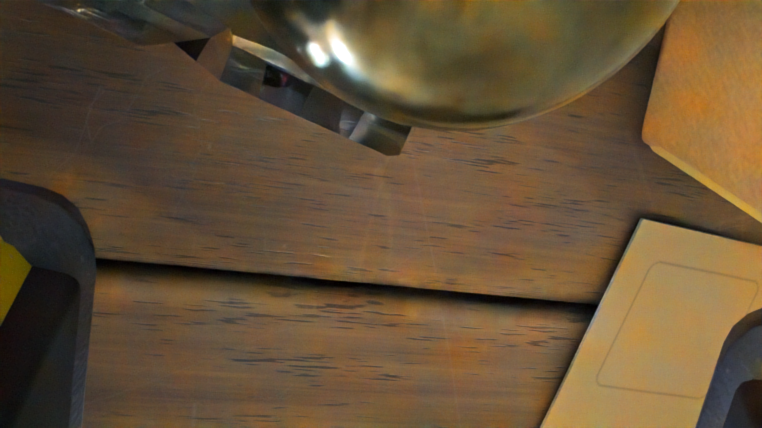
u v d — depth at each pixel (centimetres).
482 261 31.7
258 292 29.3
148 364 28.6
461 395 32.9
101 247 27.1
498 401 33.5
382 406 31.9
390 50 17.1
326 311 30.2
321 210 29.2
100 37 25.5
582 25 18.0
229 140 27.6
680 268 34.3
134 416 28.9
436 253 31.0
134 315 28.0
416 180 30.0
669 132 31.6
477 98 18.0
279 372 30.2
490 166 30.8
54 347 9.1
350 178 29.2
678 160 31.7
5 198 9.5
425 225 30.6
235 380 29.8
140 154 26.8
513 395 33.6
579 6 17.8
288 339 30.0
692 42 30.9
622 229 33.2
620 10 18.2
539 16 17.6
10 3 24.4
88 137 26.1
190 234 28.0
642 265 33.7
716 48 30.4
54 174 26.1
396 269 30.6
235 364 29.6
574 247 32.8
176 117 26.8
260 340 29.7
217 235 28.3
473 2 17.1
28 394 8.6
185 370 29.1
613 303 33.7
